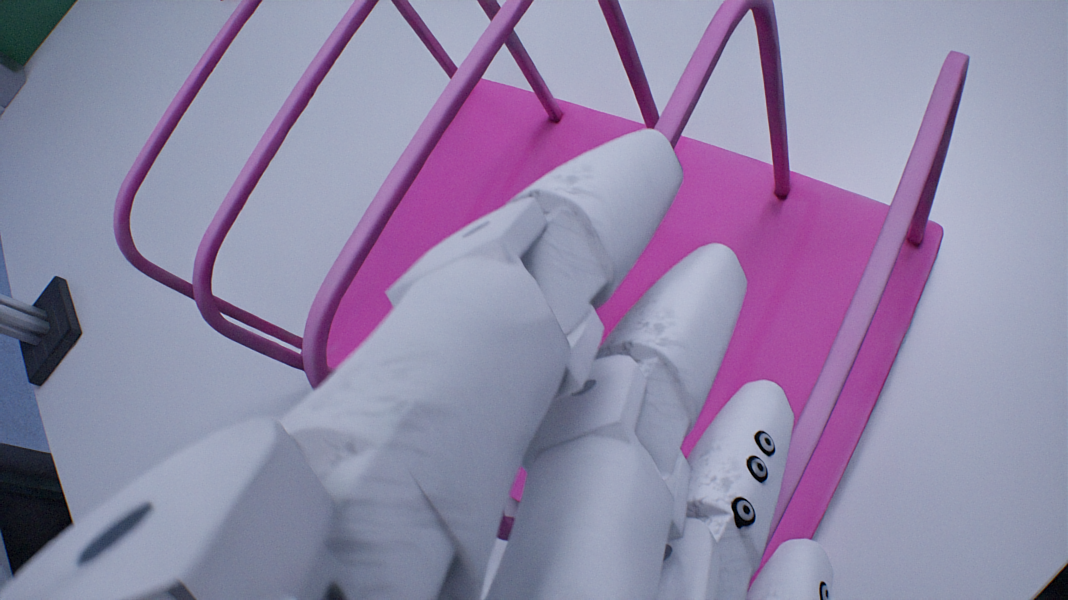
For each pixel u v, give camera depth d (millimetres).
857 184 294
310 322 180
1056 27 277
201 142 469
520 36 389
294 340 330
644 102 279
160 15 555
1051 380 240
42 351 455
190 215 449
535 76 310
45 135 575
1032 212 261
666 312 84
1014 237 261
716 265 96
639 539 56
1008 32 286
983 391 250
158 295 437
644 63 353
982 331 256
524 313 52
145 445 402
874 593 243
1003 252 261
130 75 542
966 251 268
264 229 416
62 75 600
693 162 306
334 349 347
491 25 192
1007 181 268
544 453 65
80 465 421
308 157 421
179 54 520
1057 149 263
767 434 91
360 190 396
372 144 404
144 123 508
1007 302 255
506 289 52
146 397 413
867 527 252
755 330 274
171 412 401
